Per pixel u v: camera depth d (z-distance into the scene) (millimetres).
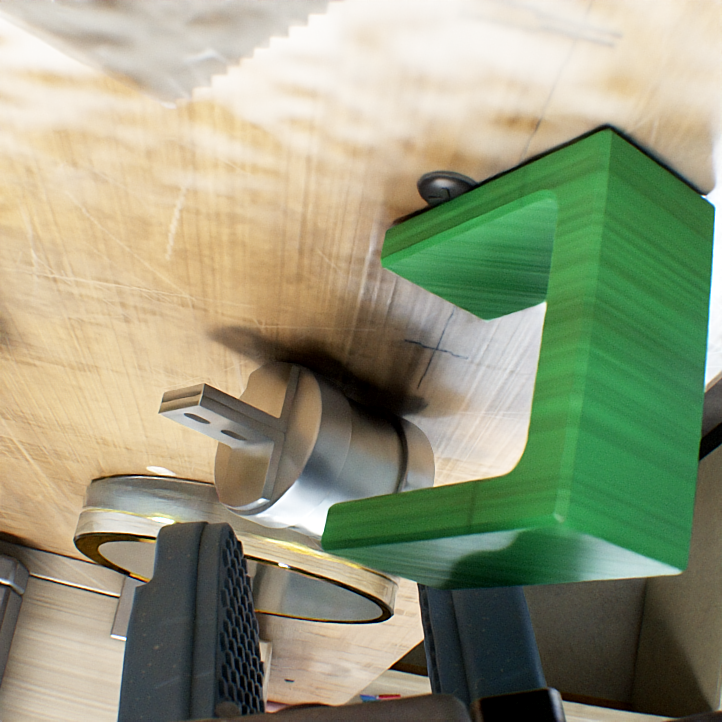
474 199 132
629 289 112
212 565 160
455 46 111
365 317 178
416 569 131
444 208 137
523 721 129
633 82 110
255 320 188
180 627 149
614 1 99
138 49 121
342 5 108
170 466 289
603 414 106
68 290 191
